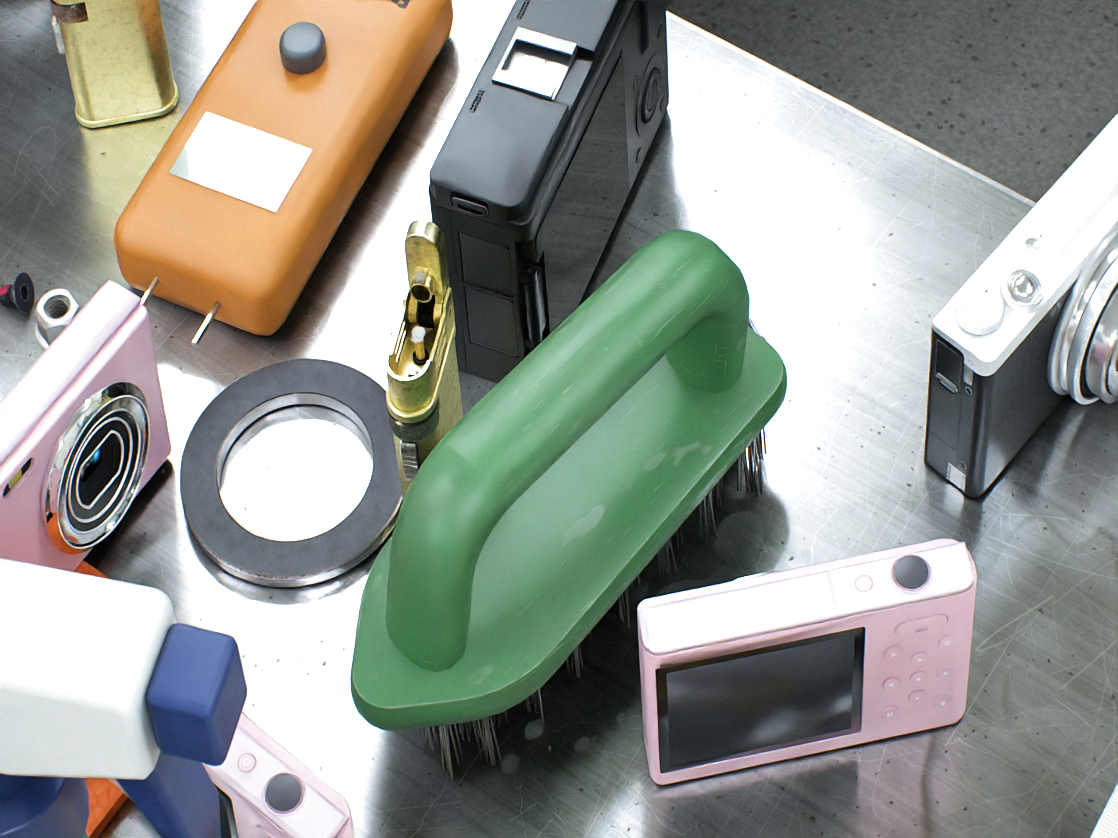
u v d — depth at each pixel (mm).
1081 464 845
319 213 895
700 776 789
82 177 940
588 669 814
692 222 910
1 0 993
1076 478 842
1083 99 2191
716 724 774
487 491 750
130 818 794
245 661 823
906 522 837
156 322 900
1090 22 2240
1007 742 791
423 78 948
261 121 912
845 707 779
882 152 923
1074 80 2204
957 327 805
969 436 823
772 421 862
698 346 816
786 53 2239
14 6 991
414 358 813
